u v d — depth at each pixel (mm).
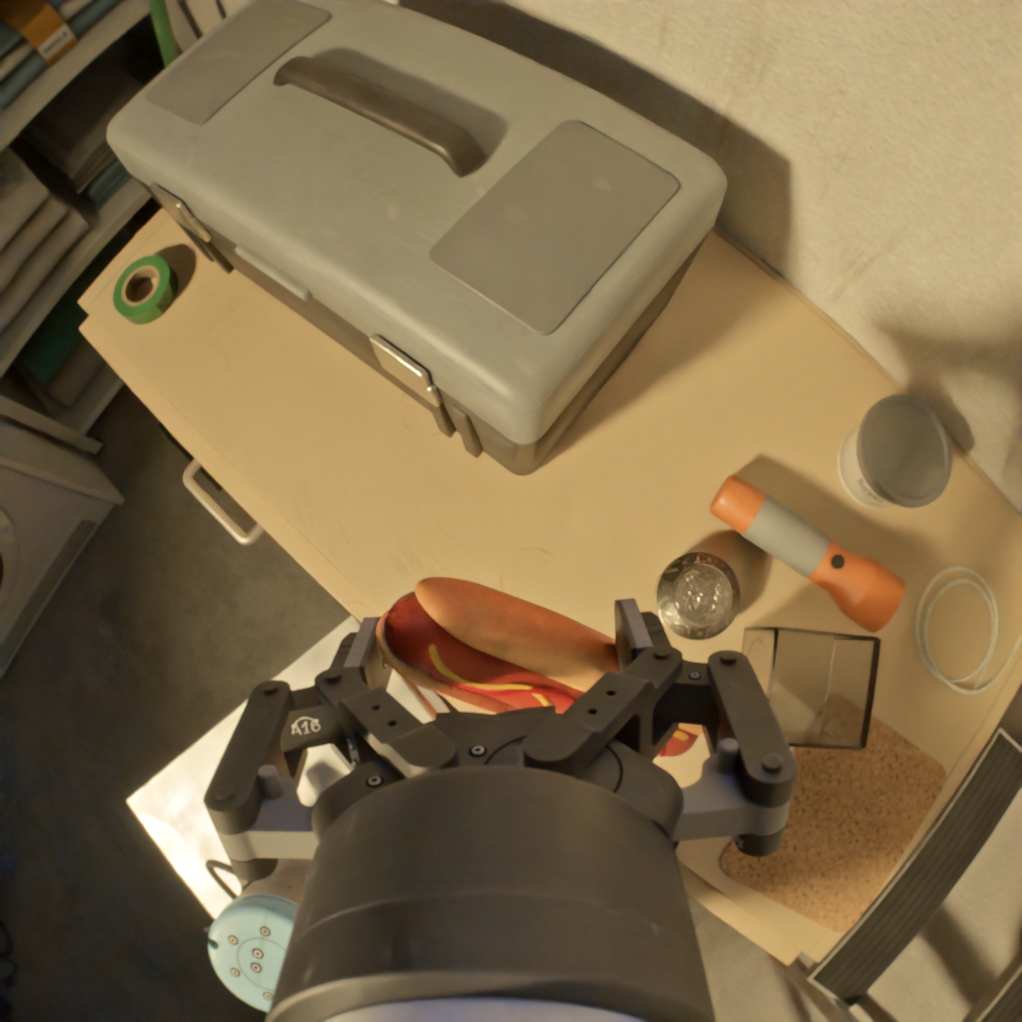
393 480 503
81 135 879
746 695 165
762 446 500
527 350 326
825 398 504
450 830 97
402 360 362
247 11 367
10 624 1274
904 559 486
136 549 1399
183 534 1401
